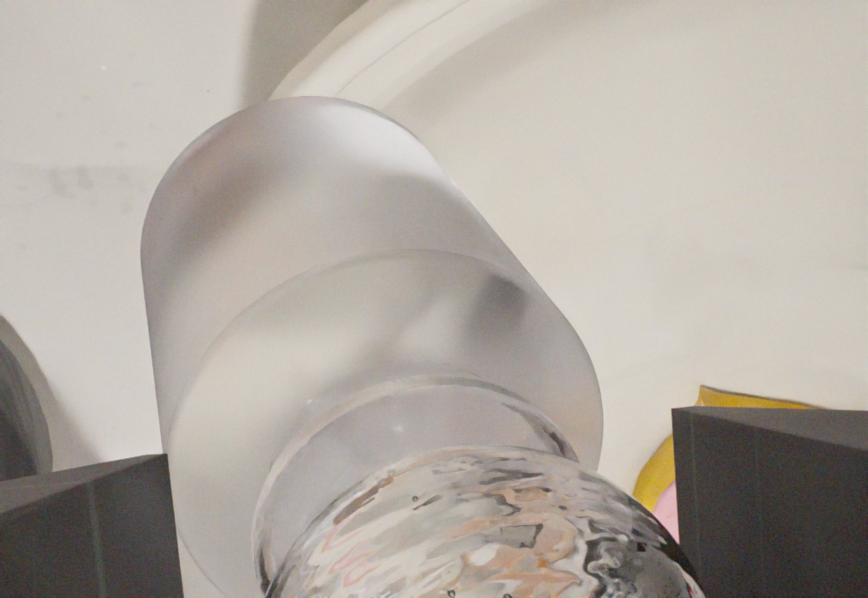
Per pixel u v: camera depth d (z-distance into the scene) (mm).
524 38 365
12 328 551
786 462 100
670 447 454
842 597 93
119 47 476
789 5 362
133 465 118
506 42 366
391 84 373
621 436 457
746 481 108
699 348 435
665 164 391
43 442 562
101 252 529
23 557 97
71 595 105
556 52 368
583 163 390
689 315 426
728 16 363
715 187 397
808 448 96
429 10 353
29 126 494
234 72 483
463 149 386
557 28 364
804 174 395
